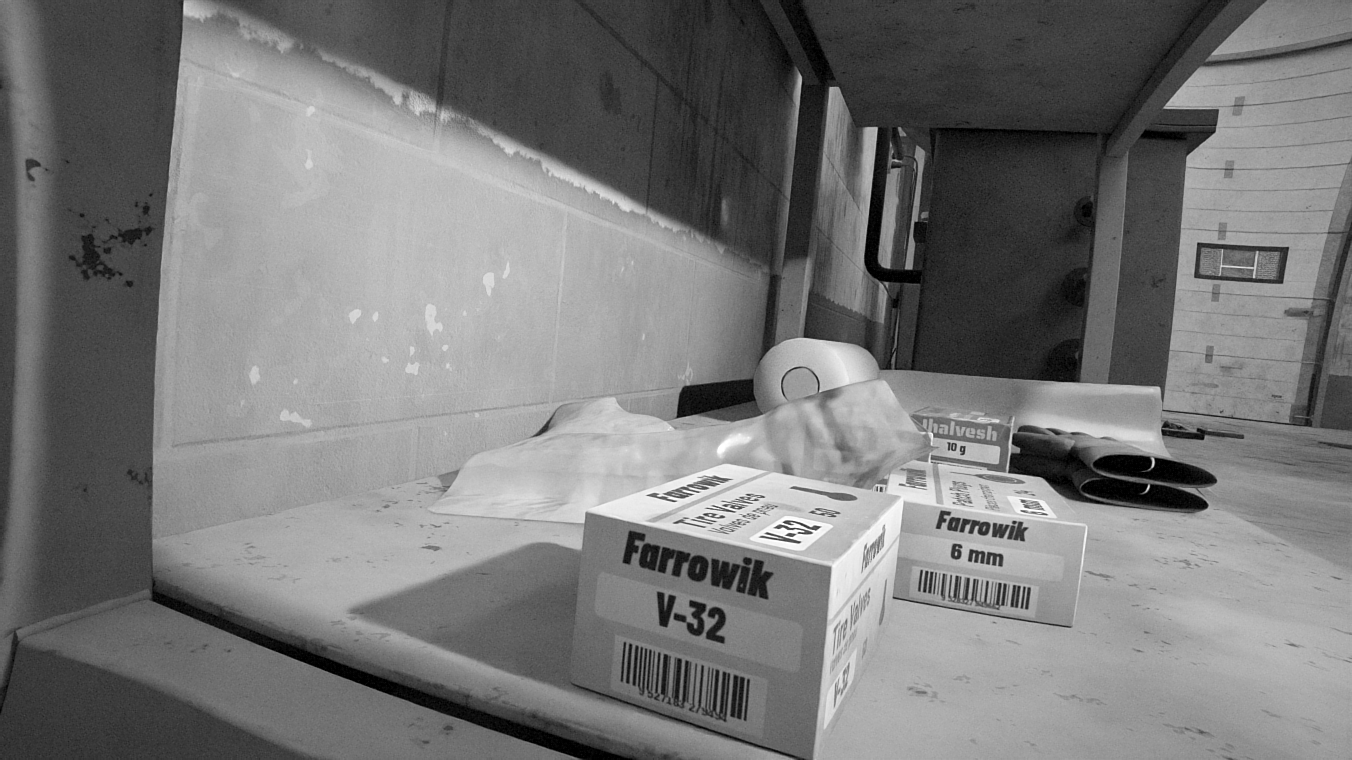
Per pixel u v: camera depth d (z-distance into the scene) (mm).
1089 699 259
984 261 1623
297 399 452
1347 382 5510
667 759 210
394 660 250
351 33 455
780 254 1625
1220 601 385
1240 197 5649
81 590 262
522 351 685
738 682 219
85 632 251
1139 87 1046
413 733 217
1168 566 451
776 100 1446
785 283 1521
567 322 759
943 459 676
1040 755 219
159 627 261
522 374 689
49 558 252
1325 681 299
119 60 255
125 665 232
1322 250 5484
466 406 614
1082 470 712
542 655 265
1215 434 1763
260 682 233
